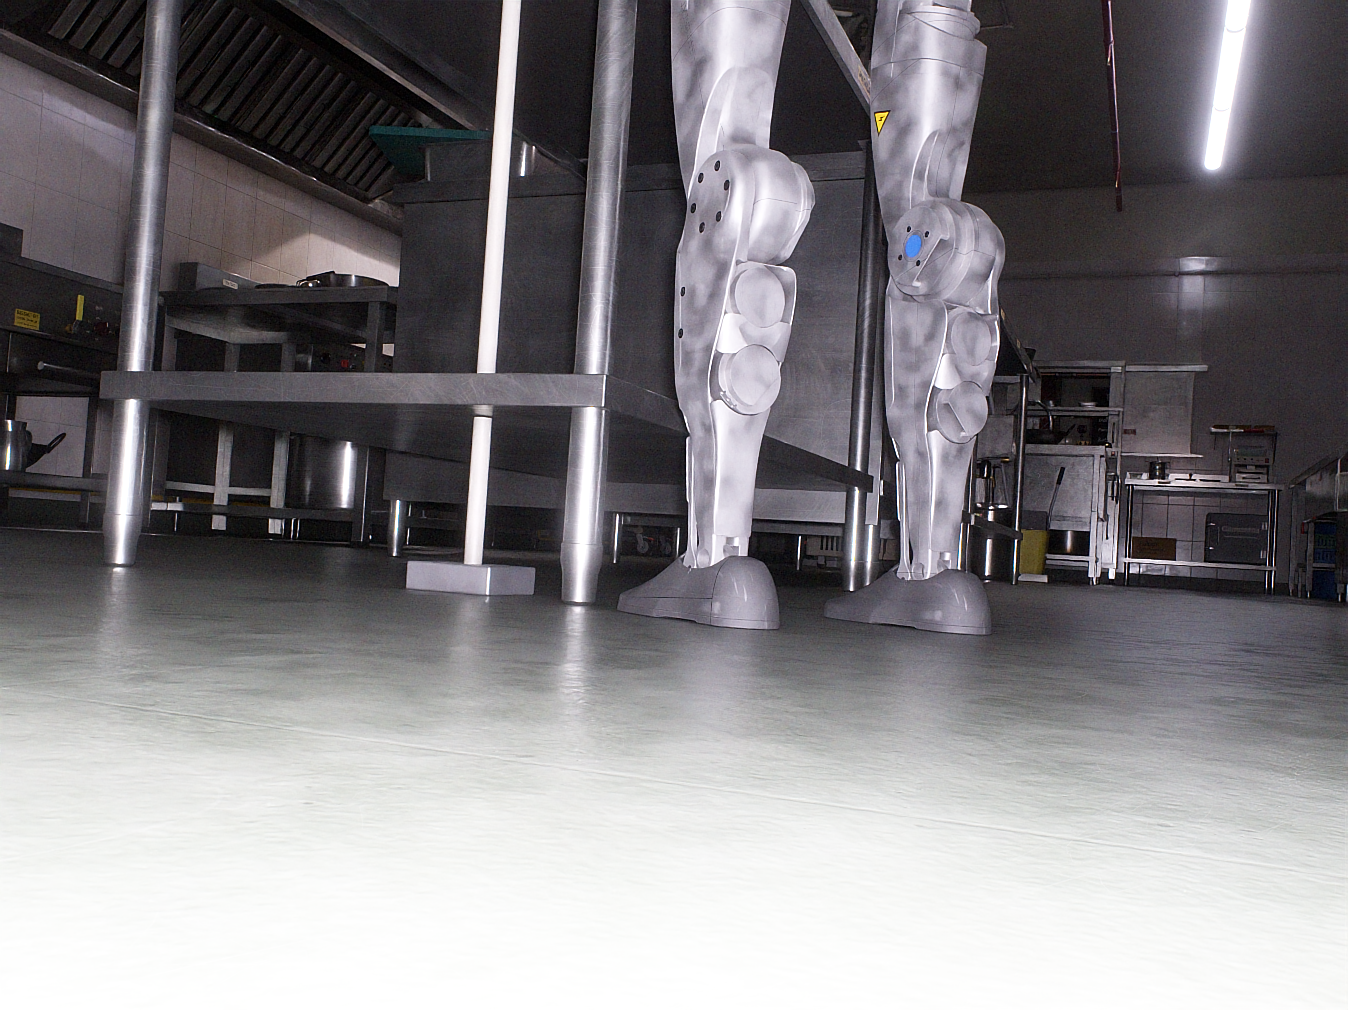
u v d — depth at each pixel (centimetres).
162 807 24.5
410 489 272.5
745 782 31.2
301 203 603.9
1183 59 784.2
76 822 22.9
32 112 458.3
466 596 118.2
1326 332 978.6
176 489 473.7
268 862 21.0
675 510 248.7
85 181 482.3
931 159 114.8
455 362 270.1
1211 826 29.3
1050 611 186.3
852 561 221.7
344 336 477.0
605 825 25.4
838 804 29.1
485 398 117.9
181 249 531.2
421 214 275.8
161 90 137.6
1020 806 30.3
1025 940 19.3
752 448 100.3
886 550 675.5
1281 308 991.7
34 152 459.9
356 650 58.8
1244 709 57.5
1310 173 983.8
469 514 127.6
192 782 27.0
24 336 364.3
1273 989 17.7
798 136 225.3
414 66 529.3
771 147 232.3
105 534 135.6
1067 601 262.2
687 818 26.6
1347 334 973.0
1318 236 984.9
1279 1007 17.0
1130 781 35.1
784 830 26.0
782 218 98.5
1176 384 1014.1
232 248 560.4
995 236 110.5
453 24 185.6
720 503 99.0
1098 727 47.1
